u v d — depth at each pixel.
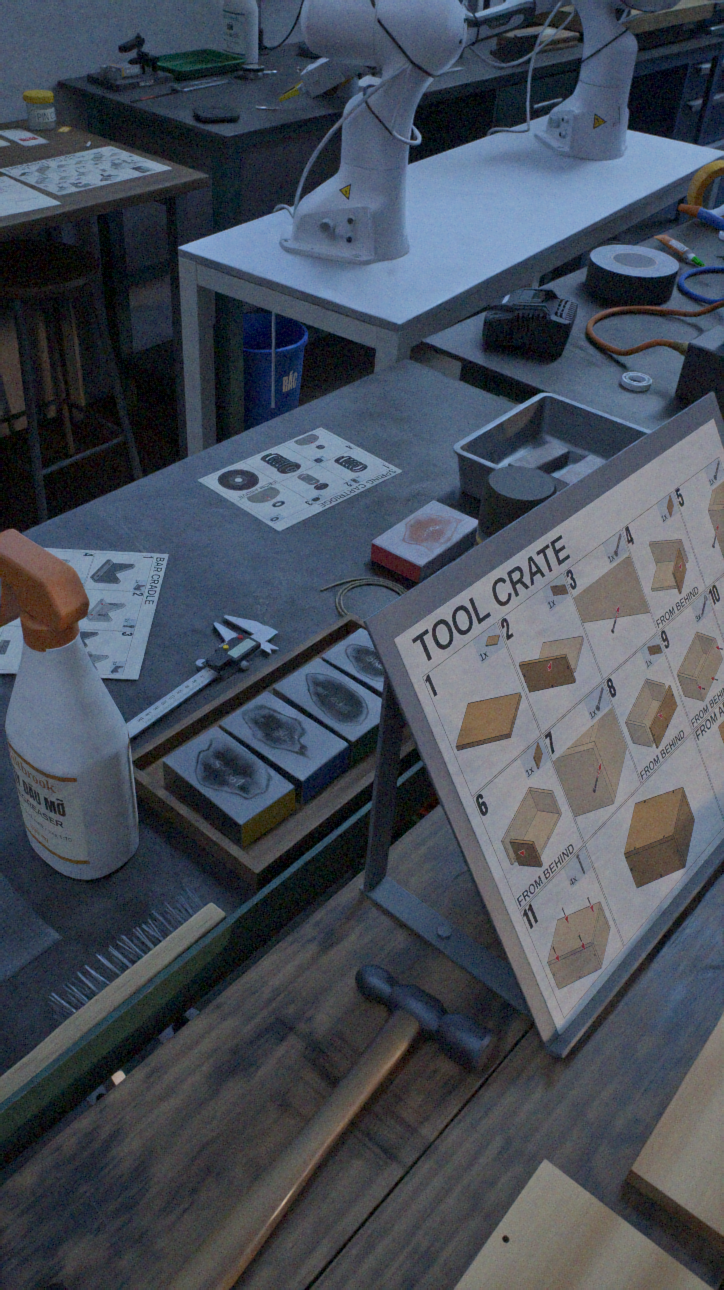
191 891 0.843
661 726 0.829
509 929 0.705
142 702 1.007
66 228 2.815
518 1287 0.604
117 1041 0.717
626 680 0.804
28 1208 0.637
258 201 3.277
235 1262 0.602
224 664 1.035
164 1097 0.693
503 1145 0.681
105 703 0.771
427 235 1.922
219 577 1.165
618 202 2.131
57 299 2.817
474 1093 0.711
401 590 1.161
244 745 0.930
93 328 3.029
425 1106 0.698
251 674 1.046
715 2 3.849
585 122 2.327
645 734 0.815
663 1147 0.671
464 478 1.309
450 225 1.970
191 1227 0.633
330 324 1.697
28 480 2.800
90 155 2.386
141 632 1.082
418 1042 0.733
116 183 2.247
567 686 0.759
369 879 0.813
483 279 1.773
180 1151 0.667
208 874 0.857
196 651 1.068
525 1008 0.753
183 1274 0.595
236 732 0.934
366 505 1.294
